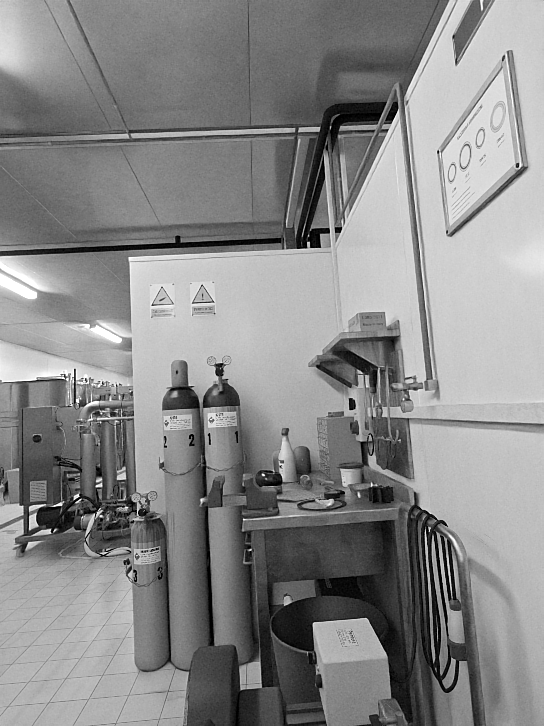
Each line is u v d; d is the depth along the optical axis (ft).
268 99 8.040
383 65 7.408
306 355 8.519
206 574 7.449
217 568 7.268
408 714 4.845
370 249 6.214
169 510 7.367
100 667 7.332
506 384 3.048
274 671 5.804
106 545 14.514
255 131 8.776
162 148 9.298
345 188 8.751
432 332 4.248
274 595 8.012
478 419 3.322
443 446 4.152
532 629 2.917
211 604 7.954
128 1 5.983
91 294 19.587
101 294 19.686
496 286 3.099
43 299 19.882
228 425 7.495
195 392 8.360
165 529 8.066
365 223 6.393
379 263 5.828
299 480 7.126
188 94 7.785
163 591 7.364
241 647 7.125
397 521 4.933
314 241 13.348
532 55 2.579
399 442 5.251
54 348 32.853
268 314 8.579
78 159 9.495
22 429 14.855
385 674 3.421
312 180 9.901
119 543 14.651
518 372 2.902
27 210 11.592
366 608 5.953
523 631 3.022
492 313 3.172
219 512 7.328
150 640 7.134
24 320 23.586
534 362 2.730
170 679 6.870
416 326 4.651
